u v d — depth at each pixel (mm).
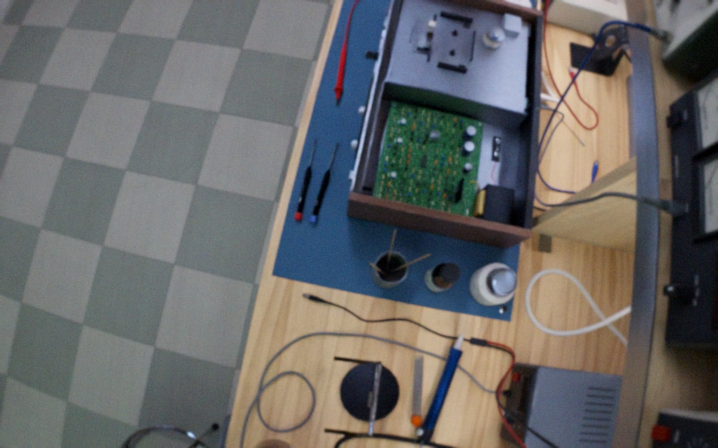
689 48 378
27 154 1650
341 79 790
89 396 1442
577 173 790
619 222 619
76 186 1632
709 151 325
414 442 654
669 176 393
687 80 425
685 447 276
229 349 1527
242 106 1754
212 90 1765
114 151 1677
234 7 1872
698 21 350
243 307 1567
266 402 663
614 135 817
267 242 1629
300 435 654
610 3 803
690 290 316
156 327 1527
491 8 763
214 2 1874
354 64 812
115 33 1812
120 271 1565
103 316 1519
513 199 701
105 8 1844
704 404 339
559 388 593
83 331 1499
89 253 1572
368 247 731
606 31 798
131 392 1461
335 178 756
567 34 869
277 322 695
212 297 1568
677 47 389
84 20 1824
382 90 750
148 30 1822
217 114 1740
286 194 747
